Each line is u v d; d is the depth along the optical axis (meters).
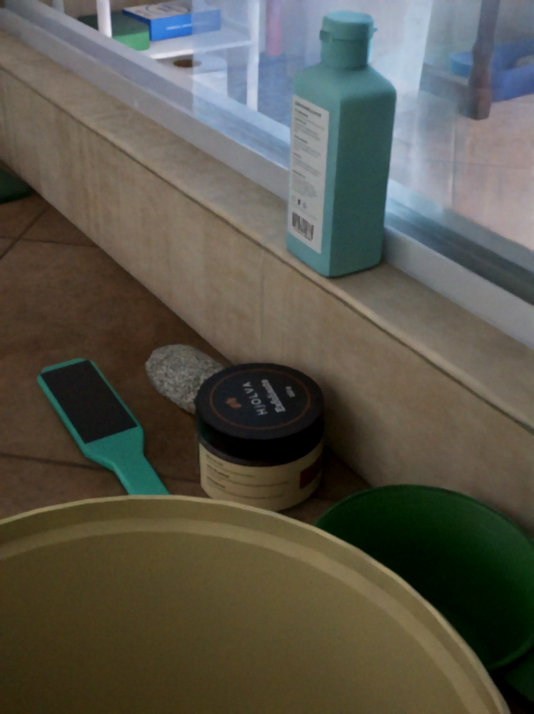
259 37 1.483
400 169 1.339
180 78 0.913
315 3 1.440
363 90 0.550
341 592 0.356
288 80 1.427
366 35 0.544
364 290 0.600
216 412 0.591
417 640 0.329
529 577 0.479
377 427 0.608
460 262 0.612
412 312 0.577
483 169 1.347
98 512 0.373
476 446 0.528
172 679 0.412
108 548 0.377
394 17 1.433
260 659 0.396
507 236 1.156
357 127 0.557
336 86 0.547
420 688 0.333
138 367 0.755
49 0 1.260
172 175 0.758
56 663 0.395
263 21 1.473
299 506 0.618
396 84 1.508
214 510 0.373
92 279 0.879
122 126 0.855
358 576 0.353
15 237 0.952
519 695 0.417
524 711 0.488
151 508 0.375
